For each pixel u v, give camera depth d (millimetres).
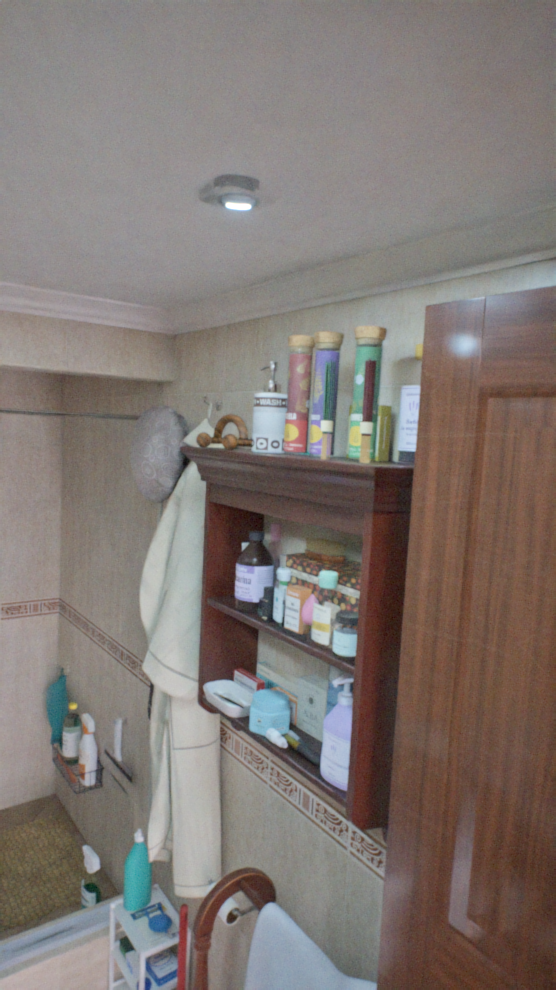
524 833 893
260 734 1388
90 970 2072
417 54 581
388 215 1005
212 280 1506
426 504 1016
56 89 674
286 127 732
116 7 537
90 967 2071
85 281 1587
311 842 1490
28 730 2984
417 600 1034
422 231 1074
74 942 2053
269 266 1352
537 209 937
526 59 580
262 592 1431
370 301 1302
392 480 1049
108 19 553
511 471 898
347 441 1288
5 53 613
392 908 1091
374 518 1083
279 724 1386
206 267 1388
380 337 1120
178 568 1706
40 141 802
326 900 1449
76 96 687
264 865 1649
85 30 570
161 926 1961
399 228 1065
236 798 1754
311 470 1152
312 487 1183
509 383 895
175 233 1155
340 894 1410
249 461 1306
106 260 1372
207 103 687
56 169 889
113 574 2448
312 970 1257
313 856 1485
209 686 1573
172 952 2069
